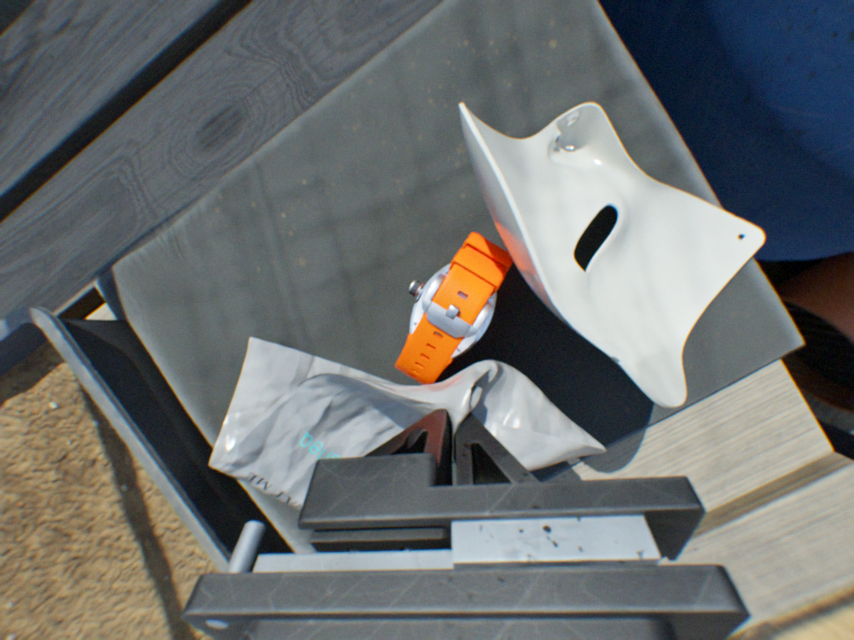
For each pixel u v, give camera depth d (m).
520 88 0.210
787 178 0.295
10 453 0.233
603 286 0.196
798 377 0.784
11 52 0.238
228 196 0.234
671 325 0.201
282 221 0.234
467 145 0.124
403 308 0.234
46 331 0.194
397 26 0.214
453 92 0.214
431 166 0.221
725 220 0.204
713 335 0.218
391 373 0.241
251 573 0.077
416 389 0.153
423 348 0.152
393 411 0.226
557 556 0.073
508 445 0.156
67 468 0.232
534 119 0.212
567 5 0.202
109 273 0.245
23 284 0.260
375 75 0.216
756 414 0.224
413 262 0.229
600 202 0.185
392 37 0.215
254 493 0.248
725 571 0.066
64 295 0.258
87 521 0.235
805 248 0.411
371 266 0.232
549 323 0.227
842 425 0.902
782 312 0.213
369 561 0.083
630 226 0.201
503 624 0.067
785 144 0.270
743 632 0.447
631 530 0.075
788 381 0.220
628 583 0.066
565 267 0.177
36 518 0.240
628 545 0.073
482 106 0.213
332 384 0.204
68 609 0.247
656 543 0.084
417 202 0.224
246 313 0.245
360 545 0.091
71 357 0.194
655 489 0.078
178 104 0.232
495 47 0.208
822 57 0.212
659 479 0.080
